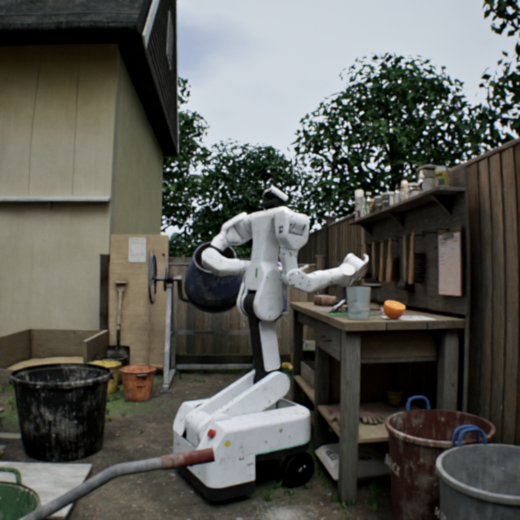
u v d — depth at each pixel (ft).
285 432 6.912
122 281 15.919
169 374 14.630
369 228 11.034
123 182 20.519
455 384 6.662
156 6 20.588
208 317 16.853
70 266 17.816
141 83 21.789
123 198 20.619
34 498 4.616
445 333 6.685
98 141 18.148
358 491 6.876
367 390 8.517
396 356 6.847
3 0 17.513
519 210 5.908
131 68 20.067
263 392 7.351
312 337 17.180
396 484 5.476
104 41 18.100
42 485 6.461
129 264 16.052
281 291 7.549
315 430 8.343
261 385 7.342
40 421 7.630
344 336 6.594
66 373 9.347
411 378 9.357
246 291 7.847
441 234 7.292
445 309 7.290
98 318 17.824
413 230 8.609
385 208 8.900
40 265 17.704
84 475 6.946
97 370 9.283
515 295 5.954
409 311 8.301
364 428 6.933
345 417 6.484
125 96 20.183
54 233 17.816
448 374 6.658
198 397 12.645
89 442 8.051
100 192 18.063
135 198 23.696
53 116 18.020
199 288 13.799
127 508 6.225
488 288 6.627
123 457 8.147
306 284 7.111
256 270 7.660
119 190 19.713
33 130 17.917
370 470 7.074
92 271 17.890
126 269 16.034
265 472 7.204
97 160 18.110
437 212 7.618
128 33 17.575
